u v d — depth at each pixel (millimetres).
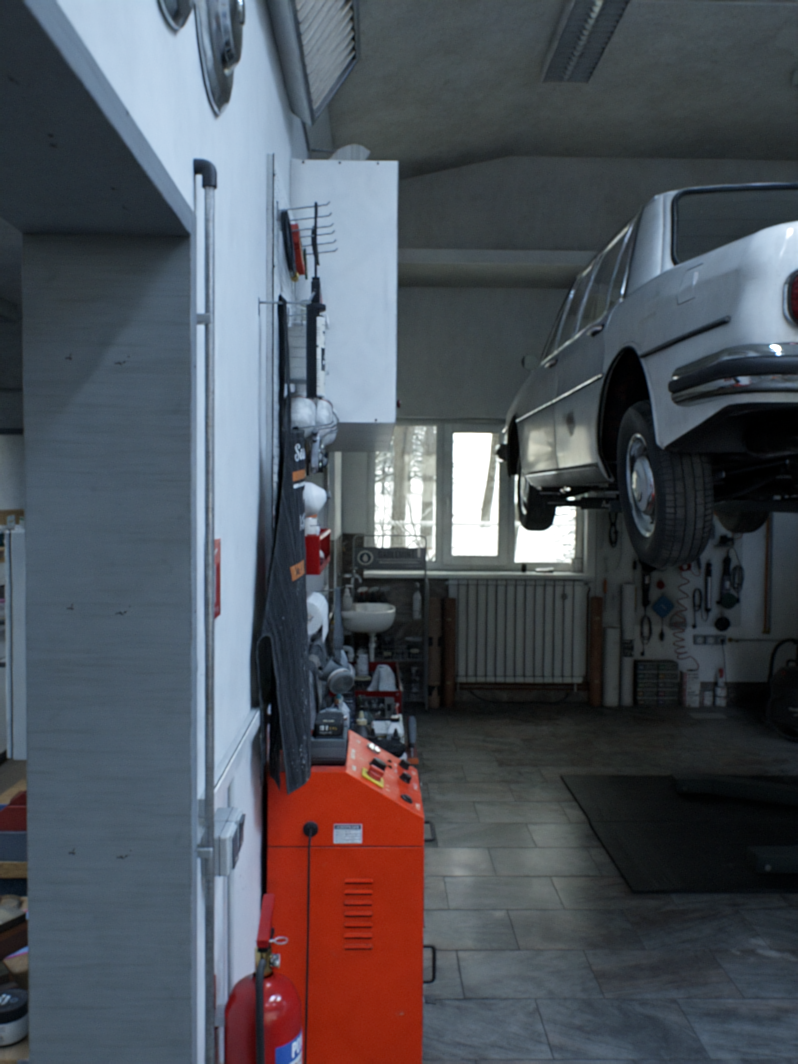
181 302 1440
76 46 885
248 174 2118
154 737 1469
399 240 6887
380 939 2441
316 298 2479
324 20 2630
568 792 5451
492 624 7700
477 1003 3177
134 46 1127
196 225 1474
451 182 6876
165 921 1482
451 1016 3097
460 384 7738
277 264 2543
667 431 2899
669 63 5387
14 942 1746
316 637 4225
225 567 1837
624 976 3365
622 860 4388
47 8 807
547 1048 2922
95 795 1471
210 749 1531
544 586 7787
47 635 1458
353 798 2423
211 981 1548
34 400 1442
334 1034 2449
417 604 7484
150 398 1446
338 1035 2449
